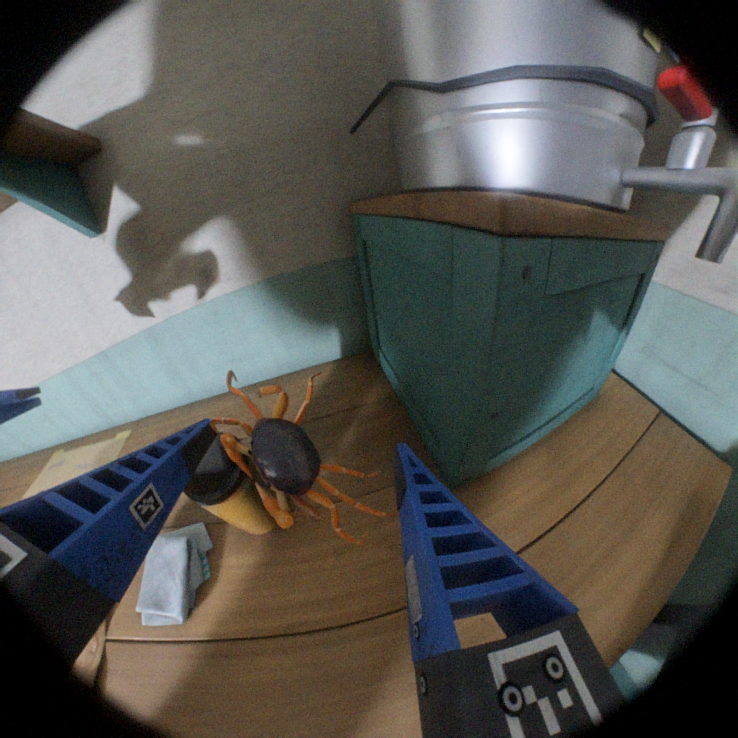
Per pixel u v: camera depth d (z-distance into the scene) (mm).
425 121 135
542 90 75
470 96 100
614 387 312
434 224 145
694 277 166
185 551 184
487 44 70
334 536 231
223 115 204
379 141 296
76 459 316
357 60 201
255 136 241
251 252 348
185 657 103
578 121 78
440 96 112
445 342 199
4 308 178
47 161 111
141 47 106
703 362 174
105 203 200
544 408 232
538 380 187
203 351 410
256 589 174
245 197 294
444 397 231
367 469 304
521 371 156
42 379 272
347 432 359
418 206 153
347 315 468
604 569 127
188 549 195
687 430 203
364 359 498
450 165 148
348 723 74
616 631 82
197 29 117
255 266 364
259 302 400
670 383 231
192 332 382
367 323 491
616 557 130
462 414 188
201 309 367
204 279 342
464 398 179
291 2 127
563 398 244
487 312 124
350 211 338
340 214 358
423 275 200
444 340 200
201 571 178
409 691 92
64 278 219
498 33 62
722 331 143
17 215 135
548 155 101
